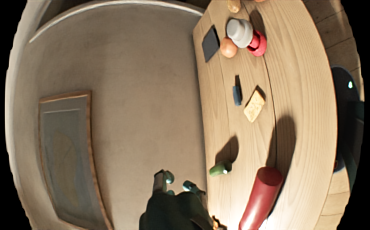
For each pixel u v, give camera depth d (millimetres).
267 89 234
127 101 448
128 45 472
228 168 329
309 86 118
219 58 415
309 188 91
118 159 401
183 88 560
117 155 402
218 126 445
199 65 562
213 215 457
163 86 521
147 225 79
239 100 319
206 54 472
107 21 428
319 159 83
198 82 599
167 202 99
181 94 552
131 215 375
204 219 87
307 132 125
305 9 72
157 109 497
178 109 536
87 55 376
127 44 470
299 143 144
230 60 357
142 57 495
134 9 500
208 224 82
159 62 527
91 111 373
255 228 169
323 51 63
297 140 150
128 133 434
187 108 555
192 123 556
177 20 604
